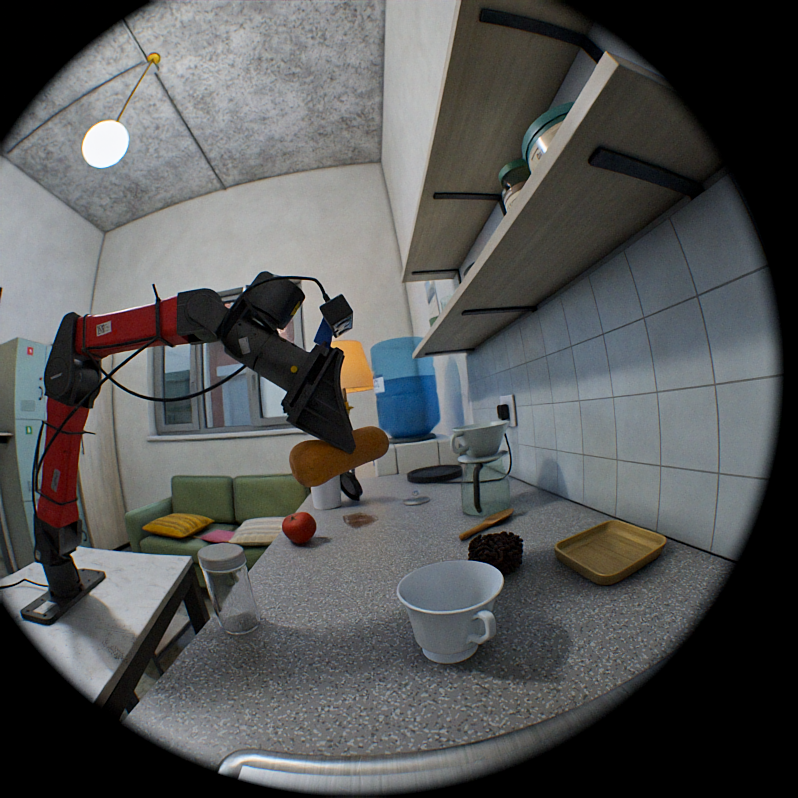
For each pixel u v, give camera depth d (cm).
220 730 11.0
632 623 14.6
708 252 17.5
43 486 29.5
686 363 23.5
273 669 19.2
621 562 24.1
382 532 56.9
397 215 231.6
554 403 58.1
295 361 38.9
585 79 25.1
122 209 244.8
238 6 88.3
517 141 47.1
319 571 41.7
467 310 63.0
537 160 24.8
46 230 179.0
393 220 255.4
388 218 255.8
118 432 240.0
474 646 18.4
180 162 212.8
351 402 237.3
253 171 252.6
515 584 29.2
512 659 16.9
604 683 10.3
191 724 10.9
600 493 41.3
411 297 228.7
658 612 14.0
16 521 117.5
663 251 24.2
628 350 34.5
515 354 75.4
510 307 62.8
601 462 41.8
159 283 256.7
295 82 159.3
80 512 173.3
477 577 23.9
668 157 14.5
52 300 199.1
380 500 81.2
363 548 49.8
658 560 21.0
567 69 27.0
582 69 24.5
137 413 241.6
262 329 39.9
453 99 38.3
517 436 77.6
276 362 38.6
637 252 29.0
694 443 22.0
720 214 14.5
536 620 21.2
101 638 21.8
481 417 106.4
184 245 260.7
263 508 198.5
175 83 131.1
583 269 42.3
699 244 18.4
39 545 26.2
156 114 151.6
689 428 23.0
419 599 24.1
